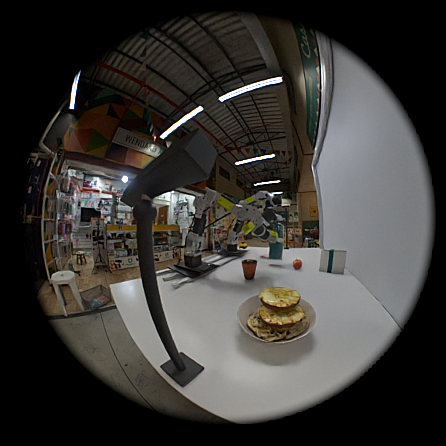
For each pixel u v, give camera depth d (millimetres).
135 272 1917
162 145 2718
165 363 87
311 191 5152
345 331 103
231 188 6404
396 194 100
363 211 294
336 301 225
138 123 1925
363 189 277
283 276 520
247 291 417
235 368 101
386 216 152
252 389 51
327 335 122
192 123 3137
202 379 73
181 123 2103
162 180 77
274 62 700
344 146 346
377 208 198
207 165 68
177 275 536
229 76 1598
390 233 131
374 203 214
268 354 127
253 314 243
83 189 1987
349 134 264
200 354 134
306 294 324
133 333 138
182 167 63
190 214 5246
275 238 548
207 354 136
